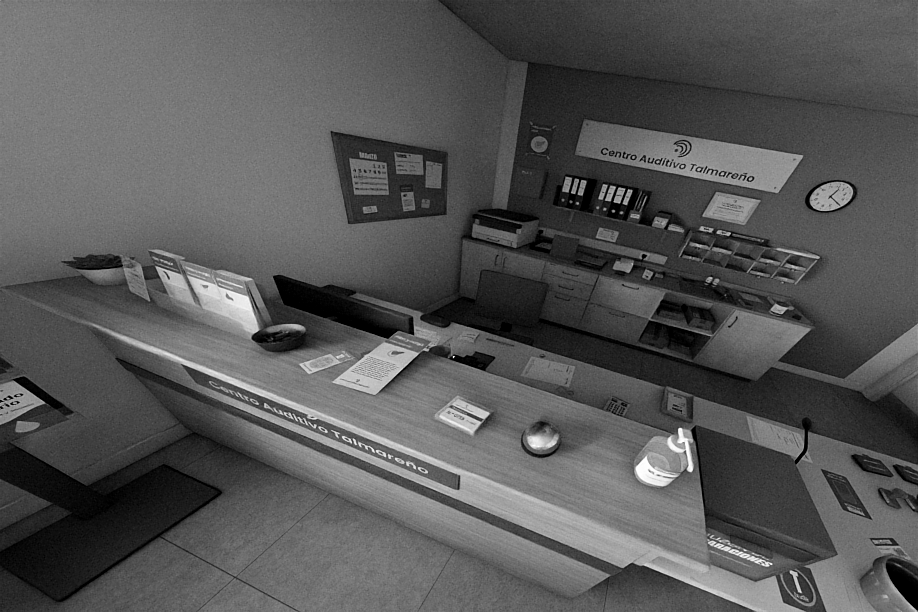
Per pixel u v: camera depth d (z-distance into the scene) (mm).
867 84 1450
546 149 2364
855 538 801
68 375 916
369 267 1785
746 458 692
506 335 1819
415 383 686
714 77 1725
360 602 917
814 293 2366
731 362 2367
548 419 660
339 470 919
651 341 2562
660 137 2089
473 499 726
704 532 498
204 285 707
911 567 674
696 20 1207
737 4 1063
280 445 959
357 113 1351
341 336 792
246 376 618
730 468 657
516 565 918
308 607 888
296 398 591
